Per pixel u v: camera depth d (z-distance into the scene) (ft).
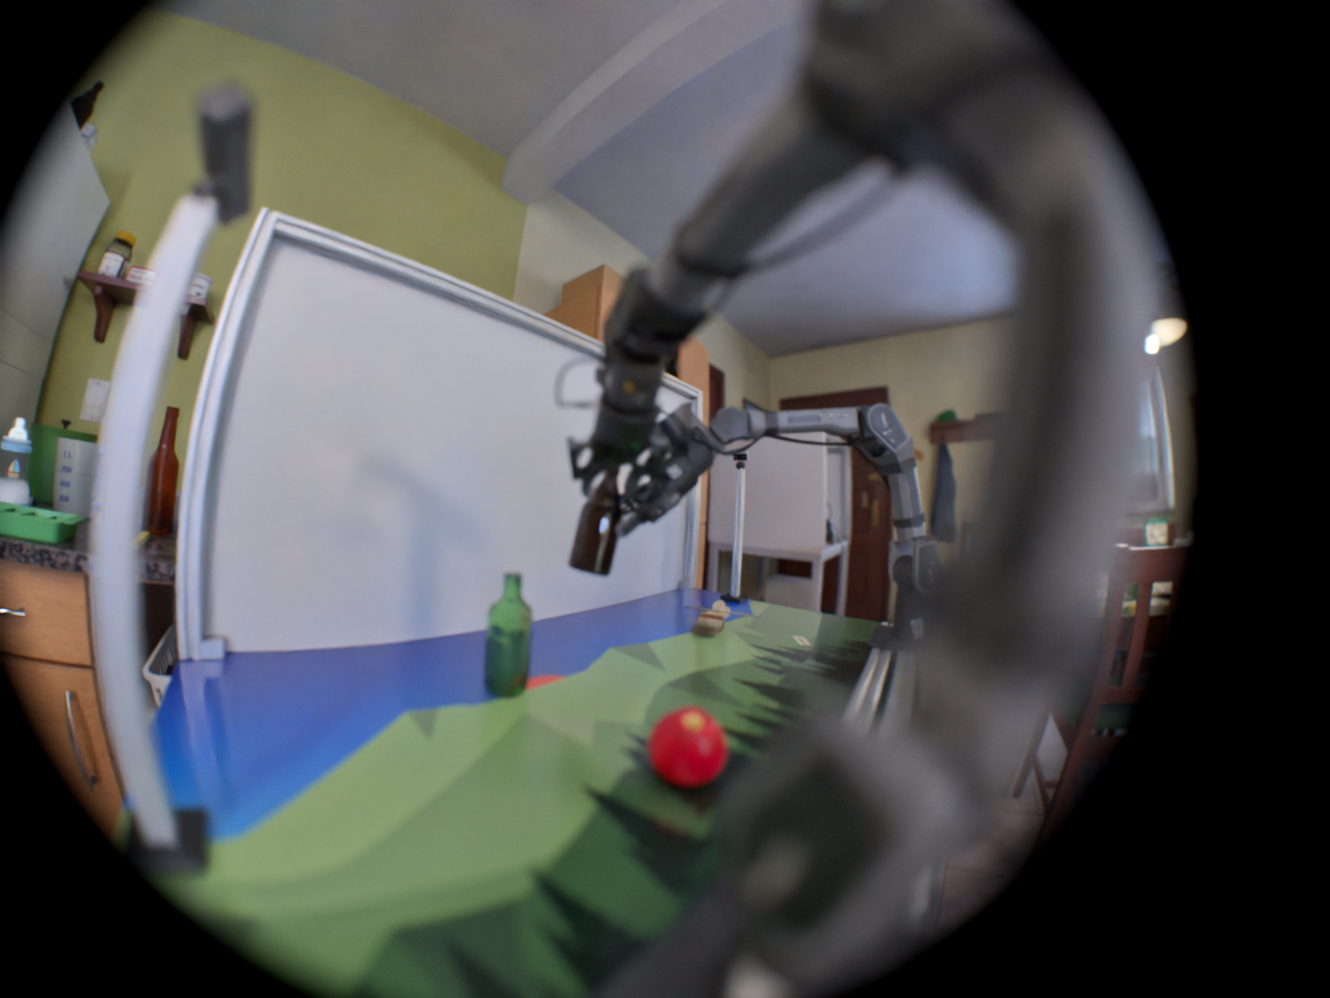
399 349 1.899
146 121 1.844
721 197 0.616
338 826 0.583
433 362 2.031
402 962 0.292
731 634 2.258
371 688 1.271
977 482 0.207
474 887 0.506
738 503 3.268
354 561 1.671
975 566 0.195
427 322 2.014
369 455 1.767
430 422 2.003
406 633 1.806
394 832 0.616
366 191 3.638
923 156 0.263
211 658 1.103
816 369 10.727
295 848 0.474
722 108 3.851
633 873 0.576
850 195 4.808
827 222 5.541
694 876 0.556
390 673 1.424
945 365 7.884
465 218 4.545
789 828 0.233
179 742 0.619
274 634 1.369
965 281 5.943
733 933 0.336
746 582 9.720
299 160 3.082
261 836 0.465
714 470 7.795
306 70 2.954
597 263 6.282
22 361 1.174
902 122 0.255
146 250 2.130
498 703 1.325
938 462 7.580
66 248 1.368
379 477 1.794
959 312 7.093
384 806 0.694
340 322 1.688
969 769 0.223
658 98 3.332
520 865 0.586
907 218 4.893
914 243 5.415
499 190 4.933
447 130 4.347
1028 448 0.167
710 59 2.767
